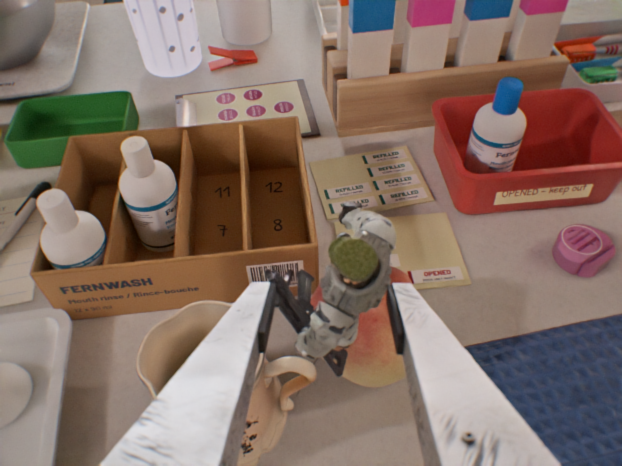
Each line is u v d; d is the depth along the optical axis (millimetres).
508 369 380
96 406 374
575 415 356
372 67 520
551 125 533
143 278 390
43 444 339
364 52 506
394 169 521
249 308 164
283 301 185
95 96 565
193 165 498
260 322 158
